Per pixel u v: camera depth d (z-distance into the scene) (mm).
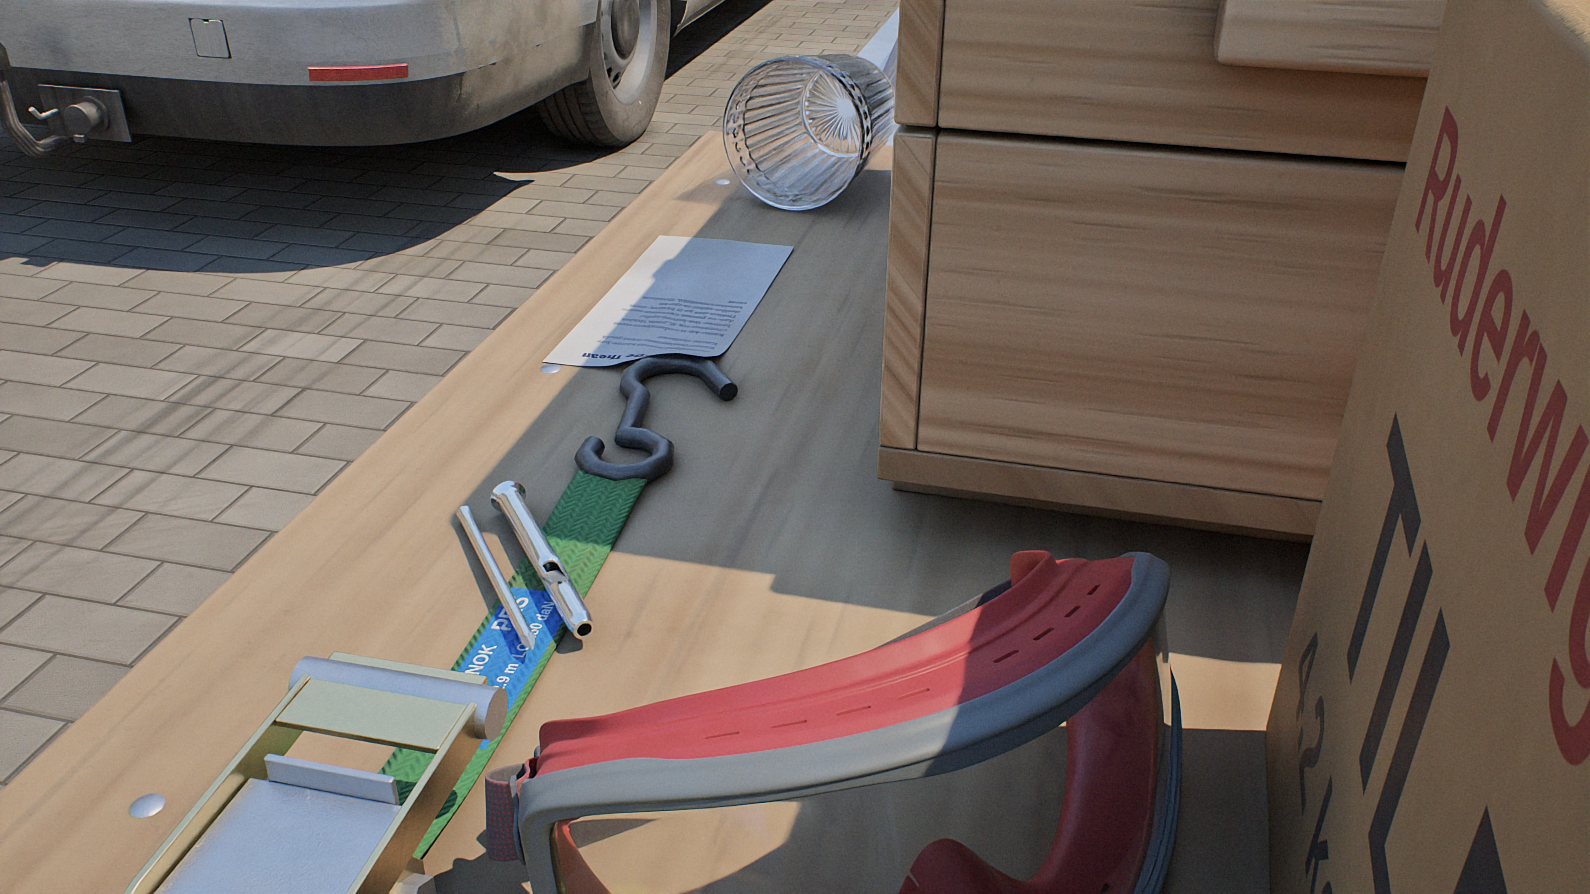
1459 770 164
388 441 473
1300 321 353
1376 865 199
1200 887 296
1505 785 145
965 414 391
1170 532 425
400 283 2568
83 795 318
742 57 4278
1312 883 246
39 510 1832
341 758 330
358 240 2773
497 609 383
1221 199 342
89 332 2354
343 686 295
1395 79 318
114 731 338
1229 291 353
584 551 409
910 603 389
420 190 3065
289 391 2157
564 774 240
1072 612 272
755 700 251
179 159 3259
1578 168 154
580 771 238
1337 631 260
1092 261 358
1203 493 385
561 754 258
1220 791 322
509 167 3226
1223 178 339
